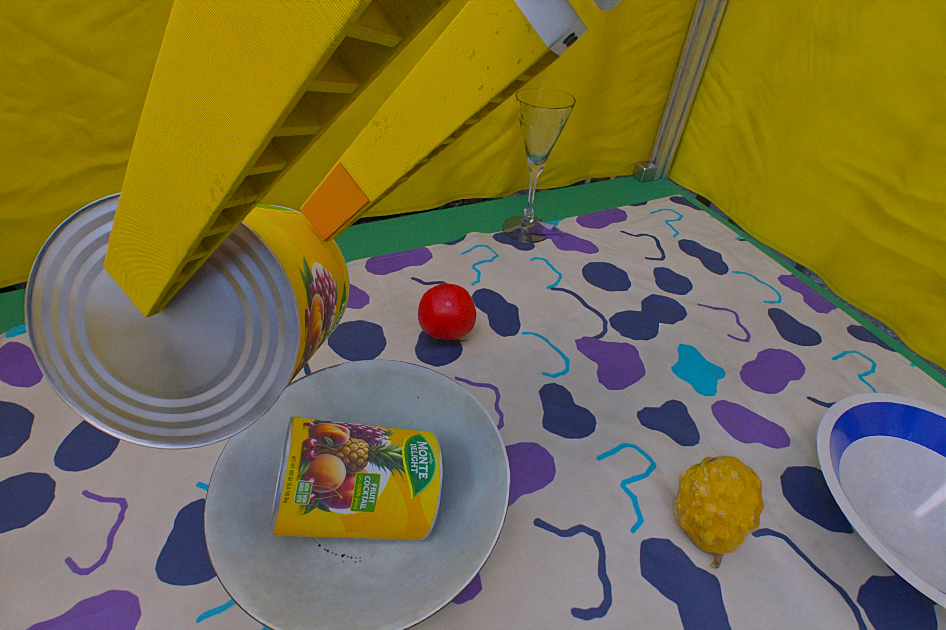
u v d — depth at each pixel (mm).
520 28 144
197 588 333
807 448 446
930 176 500
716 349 538
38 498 372
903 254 546
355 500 291
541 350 524
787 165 644
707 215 761
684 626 331
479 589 344
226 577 264
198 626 316
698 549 368
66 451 404
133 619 316
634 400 479
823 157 603
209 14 71
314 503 282
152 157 93
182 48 77
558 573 355
